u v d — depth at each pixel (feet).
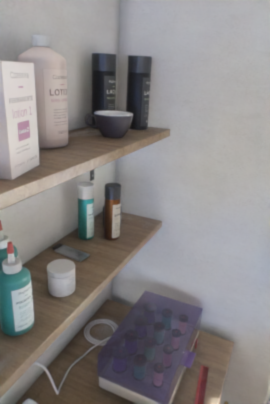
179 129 3.453
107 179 3.784
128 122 2.656
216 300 3.922
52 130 2.207
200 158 3.460
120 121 2.602
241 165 3.311
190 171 3.549
